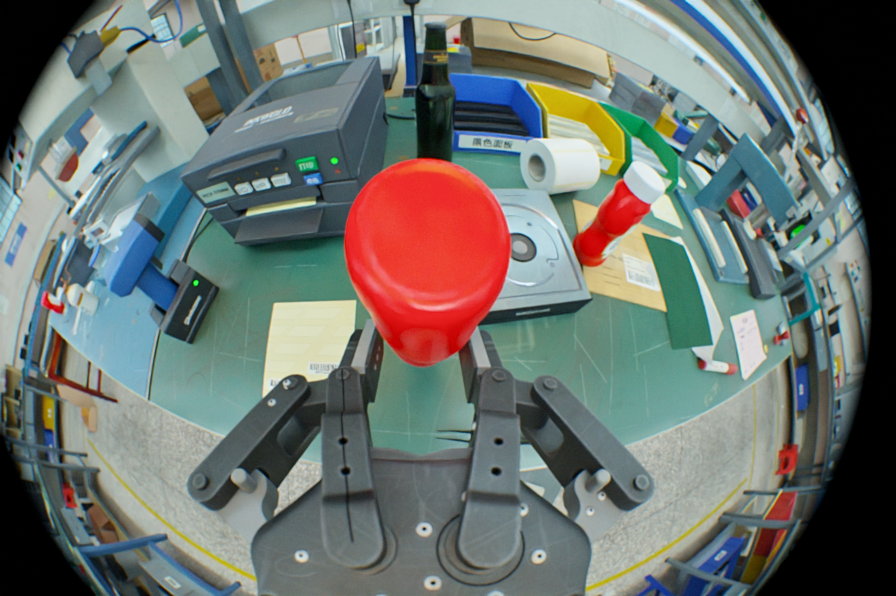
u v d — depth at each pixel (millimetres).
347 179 238
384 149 391
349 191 249
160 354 259
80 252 276
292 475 804
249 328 279
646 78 1486
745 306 272
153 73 166
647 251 316
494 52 612
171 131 301
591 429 62
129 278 156
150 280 194
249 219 268
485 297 68
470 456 60
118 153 195
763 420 601
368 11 294
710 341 250
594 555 582
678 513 564
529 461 217
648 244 321
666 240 326
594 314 280
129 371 240
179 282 242
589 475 54
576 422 65
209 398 239
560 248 274
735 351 237
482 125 384
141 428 777
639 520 619
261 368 259
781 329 217
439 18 1472
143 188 395
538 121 357
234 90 377
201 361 259
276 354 266
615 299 288
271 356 265
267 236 254
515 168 387
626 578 451
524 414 82
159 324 217
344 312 287
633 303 285
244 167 181
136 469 642
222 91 409
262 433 59
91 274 346
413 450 227
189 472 733
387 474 54
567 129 407
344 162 213
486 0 266
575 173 298
